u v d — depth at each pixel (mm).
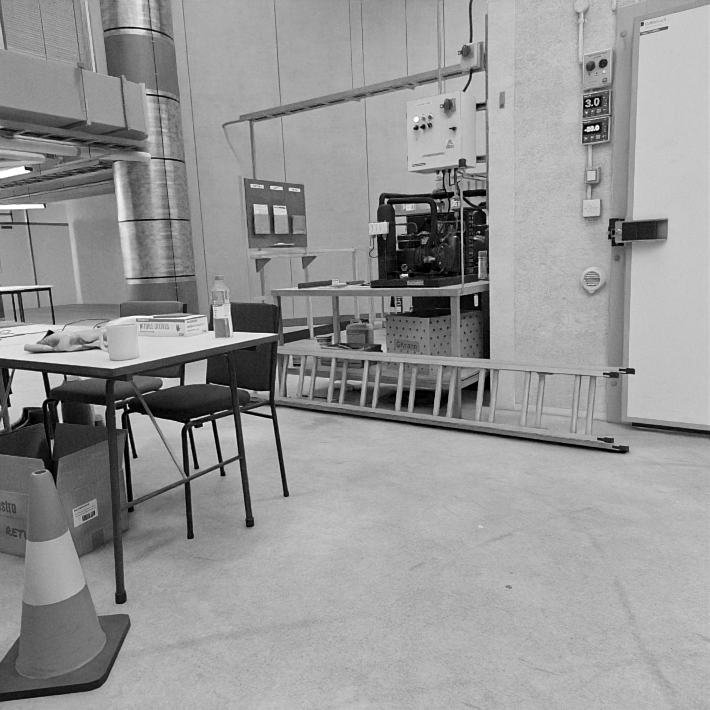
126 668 1525
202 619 1713
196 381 5118
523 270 3563
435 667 1472
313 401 3880
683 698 1345
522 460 2860
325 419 3735
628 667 1447
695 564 1888
